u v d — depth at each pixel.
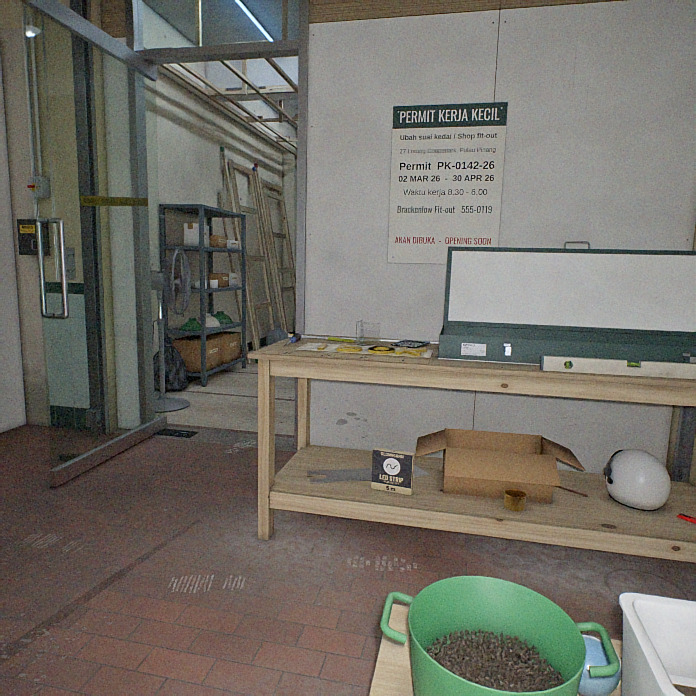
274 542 2.146
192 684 1.415
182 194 5.010
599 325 2.225
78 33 2.567
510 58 2.704
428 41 2.776
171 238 4.867
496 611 0.882
